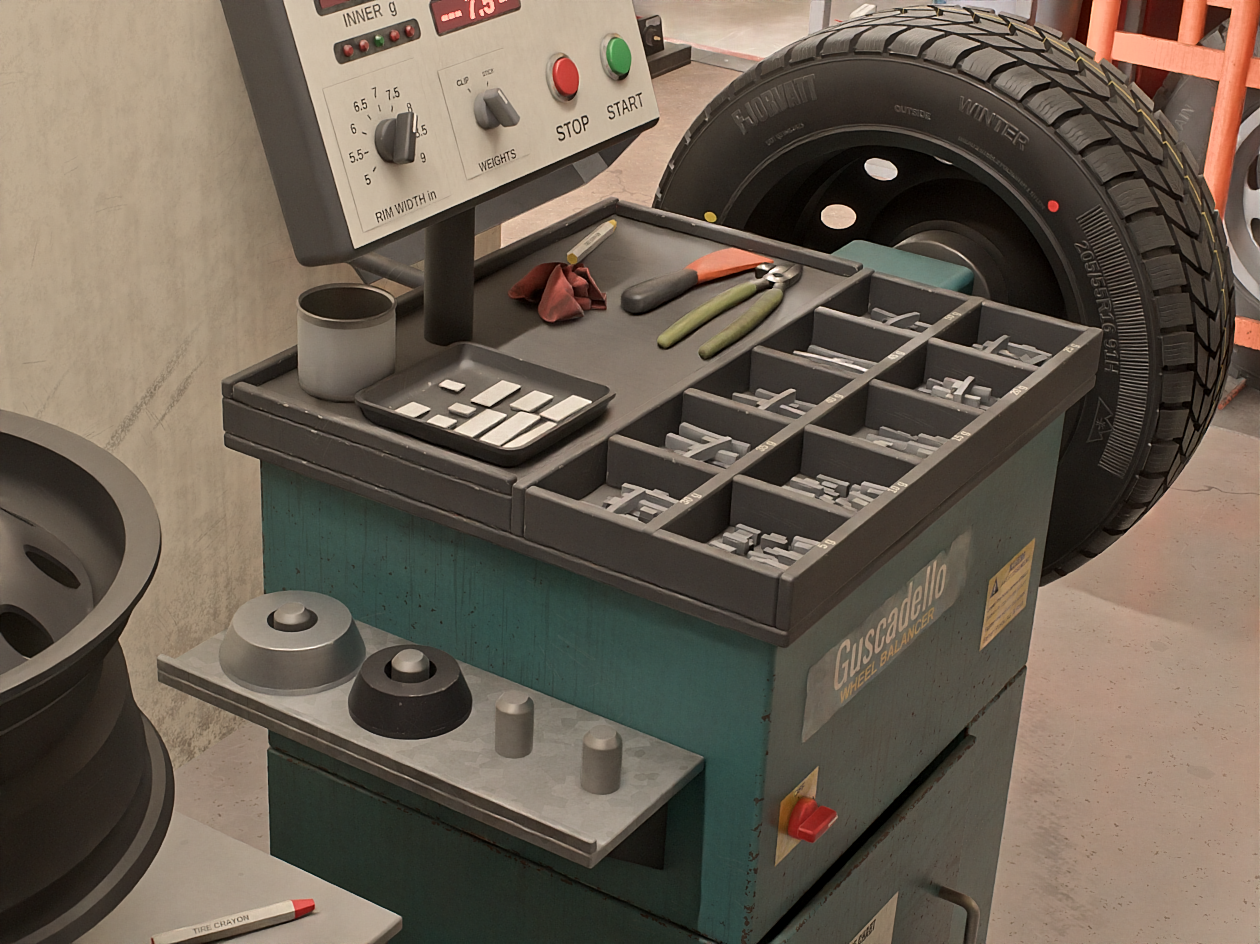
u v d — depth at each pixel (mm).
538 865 1858
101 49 2413
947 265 2265
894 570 1799
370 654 1816
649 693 1717
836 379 1913
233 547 2861
